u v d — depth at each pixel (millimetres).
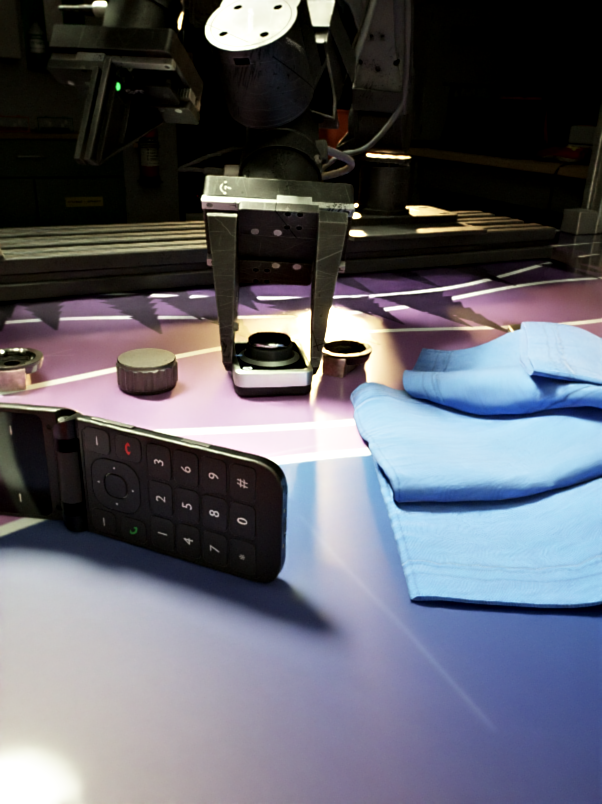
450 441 377
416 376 454
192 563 290
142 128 568
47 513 313
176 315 618
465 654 247
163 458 275
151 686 229
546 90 2133
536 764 207
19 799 190
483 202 4127
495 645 252
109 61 513
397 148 801
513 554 298
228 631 253
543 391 389
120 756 204
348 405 448
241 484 264
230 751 207
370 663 242
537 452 363
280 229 457
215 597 270
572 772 205
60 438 288
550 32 4229
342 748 209
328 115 521
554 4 4170
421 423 406
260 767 202
